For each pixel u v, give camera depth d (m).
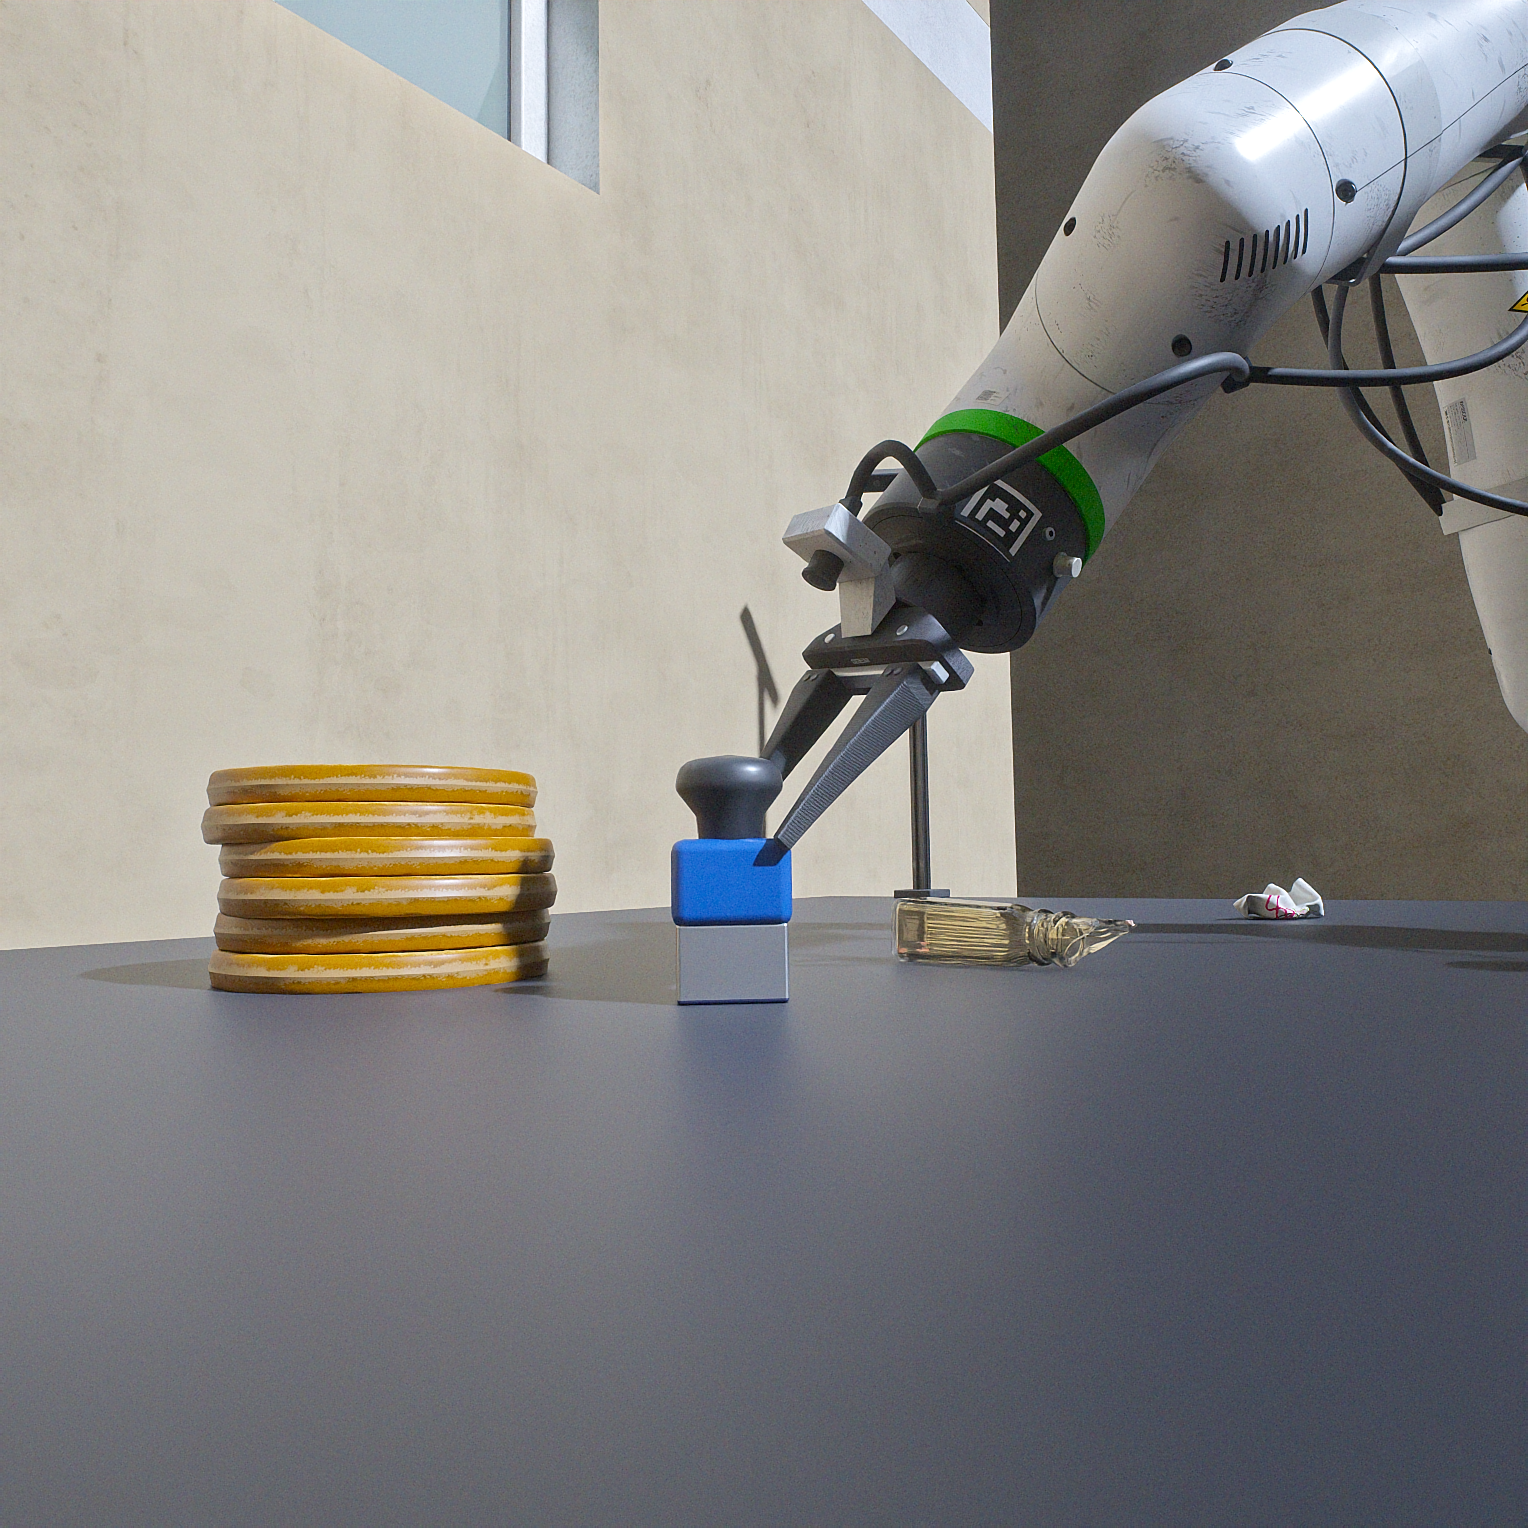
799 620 1.977
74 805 1.069
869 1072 0.344
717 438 1.832
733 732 1.821
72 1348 0.155
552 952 0.808
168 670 1.143
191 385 1.178
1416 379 0.540
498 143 1.514
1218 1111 0.286
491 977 0.605
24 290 1.061
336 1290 0.175
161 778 1.132
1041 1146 0.254
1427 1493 0.116
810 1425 0.131
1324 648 3.585
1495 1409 0.133
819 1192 0.222
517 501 1.504
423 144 1.421
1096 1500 0.115
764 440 1.929
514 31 1.705
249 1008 0.520
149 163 1.157
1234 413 3.781
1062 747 4.073
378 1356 0.151
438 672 1.393
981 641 0.604
